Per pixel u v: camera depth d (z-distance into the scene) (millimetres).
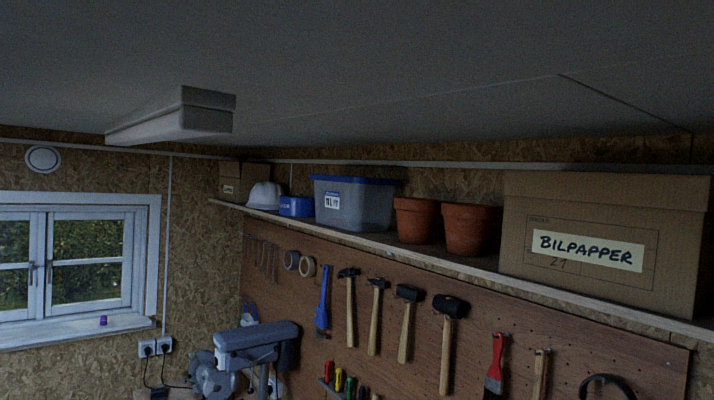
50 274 2197
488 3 303
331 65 504
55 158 2088
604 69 444
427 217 1228
